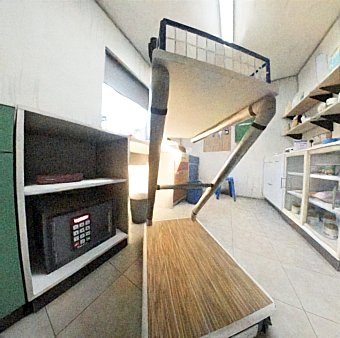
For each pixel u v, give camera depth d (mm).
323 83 976
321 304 414
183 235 748
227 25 1108
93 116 1017
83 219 591
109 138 806
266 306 341
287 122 1714
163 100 276
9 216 336
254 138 420
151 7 1008
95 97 1023
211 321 310
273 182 1561
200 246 643
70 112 859
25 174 653
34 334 326
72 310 410
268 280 546
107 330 361
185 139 2843
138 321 393
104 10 1020
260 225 1106
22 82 623
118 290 503
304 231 878
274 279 549
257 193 2053
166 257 561
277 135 1884
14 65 586
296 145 1290
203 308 345
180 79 313
